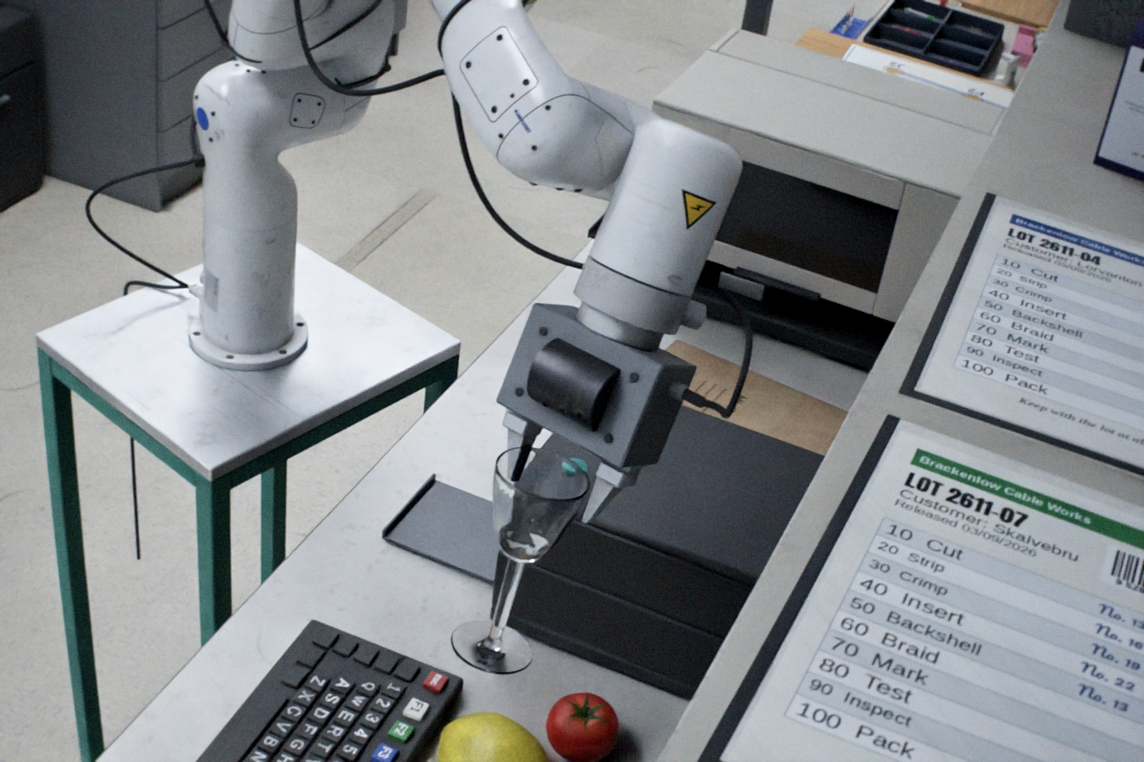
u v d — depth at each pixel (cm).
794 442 164.1
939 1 282.0
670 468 132.6
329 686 126.6
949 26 266.4
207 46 355.3
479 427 160.5
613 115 104.9
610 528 126.0
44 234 351.1
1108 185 118.5
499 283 356.2
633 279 104.2
